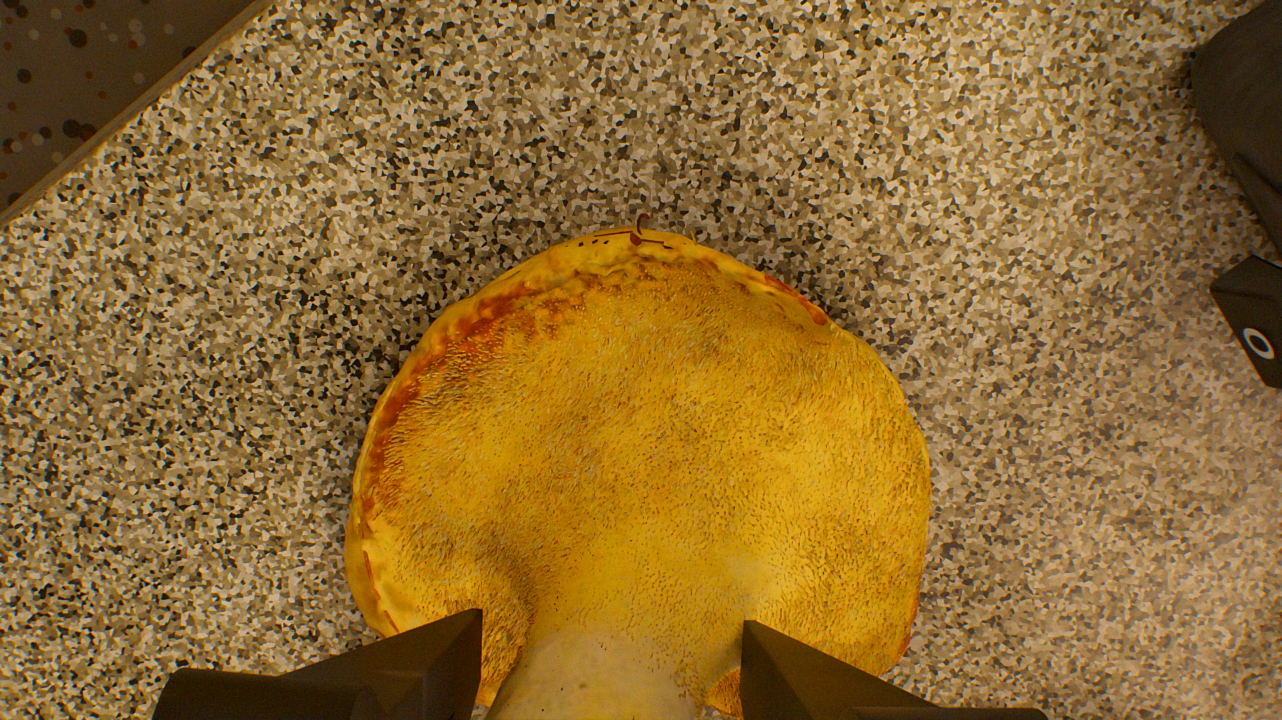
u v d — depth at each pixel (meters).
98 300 0.284
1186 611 0.298
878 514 0.269
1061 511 0.293
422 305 0.283
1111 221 0.277
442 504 0.282
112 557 0.299
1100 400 0.286
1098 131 0.272
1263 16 0.250
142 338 0.286
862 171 0.275
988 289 0.281
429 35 0.269
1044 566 0.296
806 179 0.275
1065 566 0.296
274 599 0.301
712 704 0.296
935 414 0.288
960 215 0.277
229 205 0.279
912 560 0.272
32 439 0.292
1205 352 0.283
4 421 0.291
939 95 0.271
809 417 0.267
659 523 0.260
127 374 0.288
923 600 0.298
